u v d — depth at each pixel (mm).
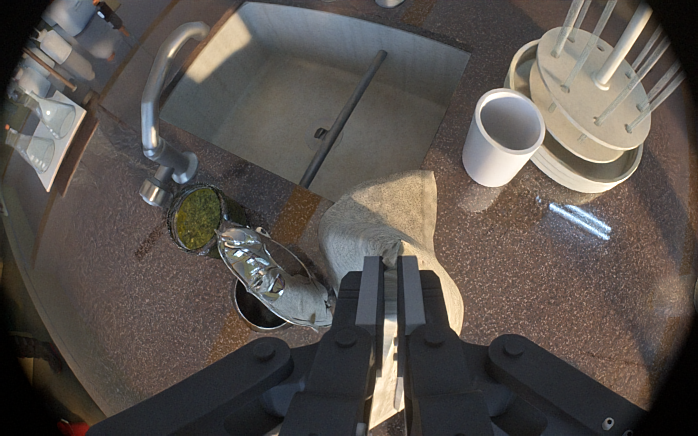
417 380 60
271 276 262
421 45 488
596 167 341
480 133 279
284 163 661
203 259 402
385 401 150
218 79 621
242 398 59
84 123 539
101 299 417
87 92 538
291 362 70
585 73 279
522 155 267
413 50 510
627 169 306
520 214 353
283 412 70
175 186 439
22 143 627
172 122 561
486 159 302
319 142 663
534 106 275
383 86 661
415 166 615
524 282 333
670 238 296
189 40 527
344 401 51
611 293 304
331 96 685
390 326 110
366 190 374
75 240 459
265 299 249
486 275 343
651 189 321
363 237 155
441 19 442
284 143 675
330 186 632
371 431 316
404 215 358
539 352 60
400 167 619
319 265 377
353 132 656
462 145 385
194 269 401
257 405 75
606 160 299
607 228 325
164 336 384
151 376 371
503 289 335
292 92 705
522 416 62
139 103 506
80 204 478
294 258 330
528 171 363
